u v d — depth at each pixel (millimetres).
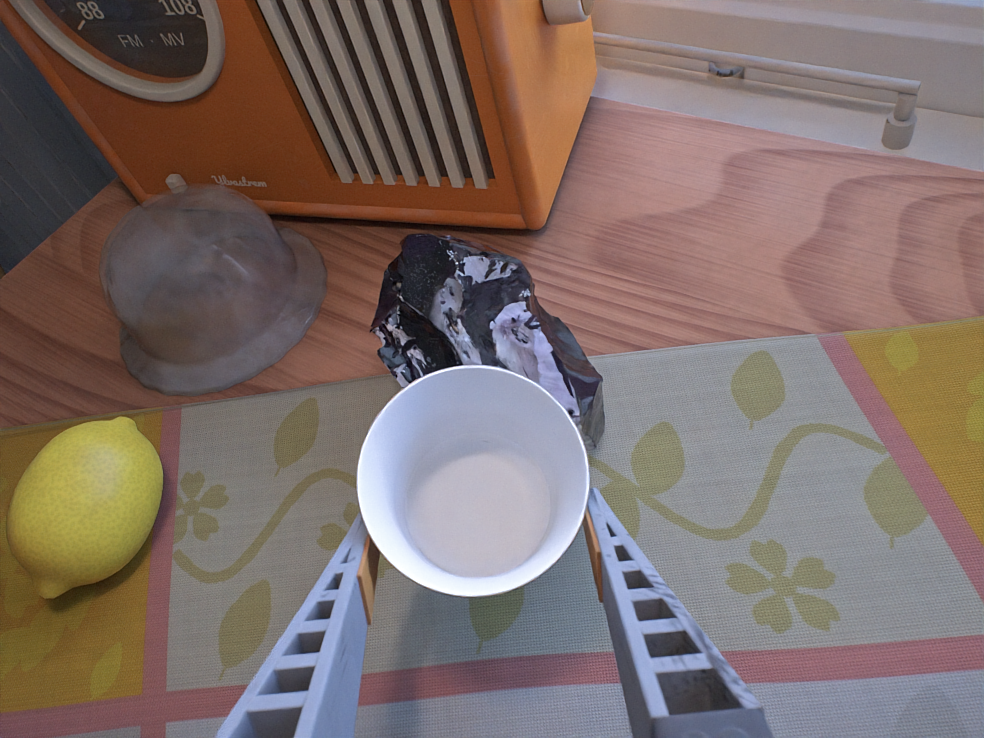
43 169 916
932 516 267
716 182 386
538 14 332
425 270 269
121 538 301
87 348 415
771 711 242
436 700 267
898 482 276
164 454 358
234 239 443
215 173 423
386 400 348
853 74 384
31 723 294
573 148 425
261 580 309
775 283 341
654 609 161
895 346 308
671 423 310
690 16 442
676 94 460
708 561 274
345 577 180
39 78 706
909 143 396
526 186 358
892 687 239
